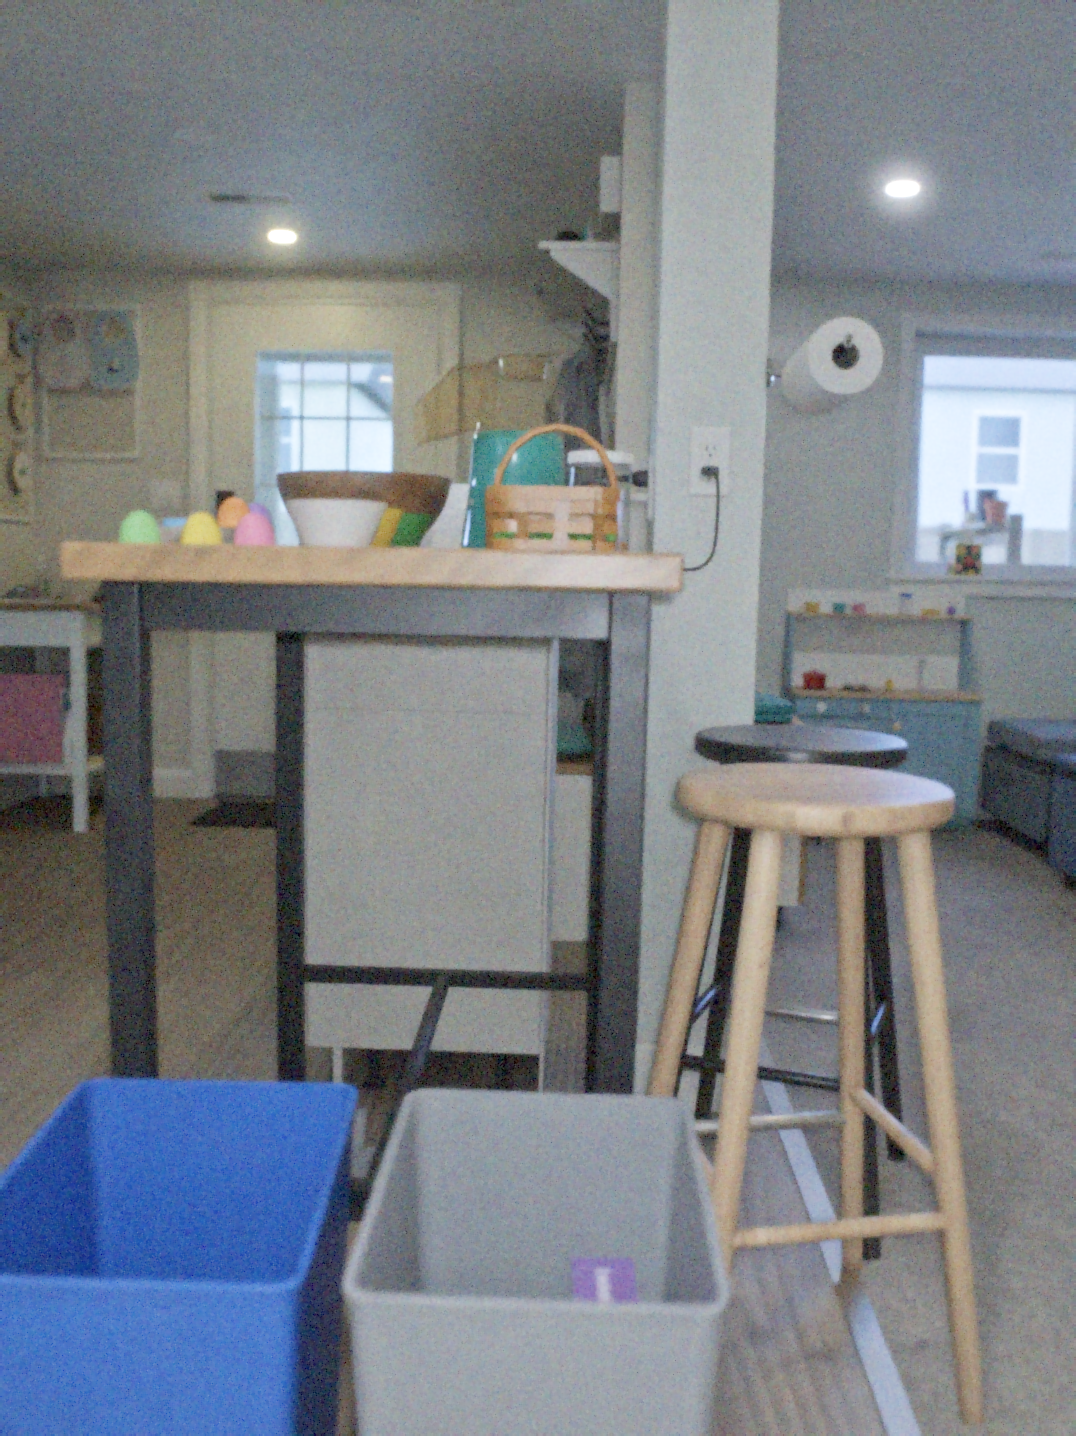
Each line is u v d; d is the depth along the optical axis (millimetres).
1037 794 4225
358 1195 1340
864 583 4917
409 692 2132
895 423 4845
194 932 3194
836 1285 1633
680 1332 867
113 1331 882
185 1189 1236
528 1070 2352
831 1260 1695
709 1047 2081
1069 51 2655
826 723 4670
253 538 1257
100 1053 2374
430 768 2145
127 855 1298
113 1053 1323
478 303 4841
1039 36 2588
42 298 4887
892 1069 1971
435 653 2123
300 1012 2094
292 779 2048
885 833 1281
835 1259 1697
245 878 3771
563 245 3022
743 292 2037
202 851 4118
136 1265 1240
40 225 4237
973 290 4779
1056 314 4780
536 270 4789
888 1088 1979
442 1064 2371
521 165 3550
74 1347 884
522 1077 2318
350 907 2177
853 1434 1341
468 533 1891
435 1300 866
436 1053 2425
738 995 1314
